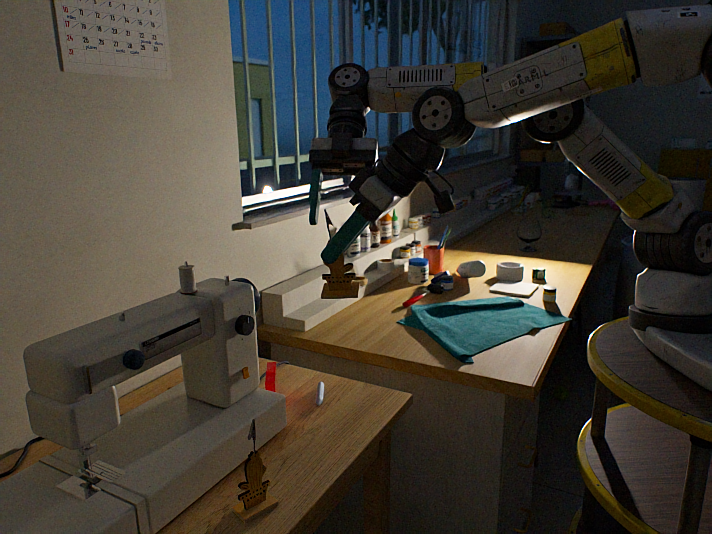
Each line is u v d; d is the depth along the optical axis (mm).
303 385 1226
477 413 1309
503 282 1941
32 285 998
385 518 1221
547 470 2130
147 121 1180
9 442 993
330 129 929
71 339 748
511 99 675
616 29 615
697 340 970
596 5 5001
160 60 1189
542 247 2494
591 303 3496
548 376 2903
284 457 964
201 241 1363
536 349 1398
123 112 1125
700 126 4836
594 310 3497
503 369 1289
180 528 799
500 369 1290
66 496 758
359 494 1551
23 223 971
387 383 1415
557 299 1779
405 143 745
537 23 4392
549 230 2866
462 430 1340
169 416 960
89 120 1061
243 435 931
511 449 1411
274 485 890
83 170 1062
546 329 1529
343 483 1018
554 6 4918
